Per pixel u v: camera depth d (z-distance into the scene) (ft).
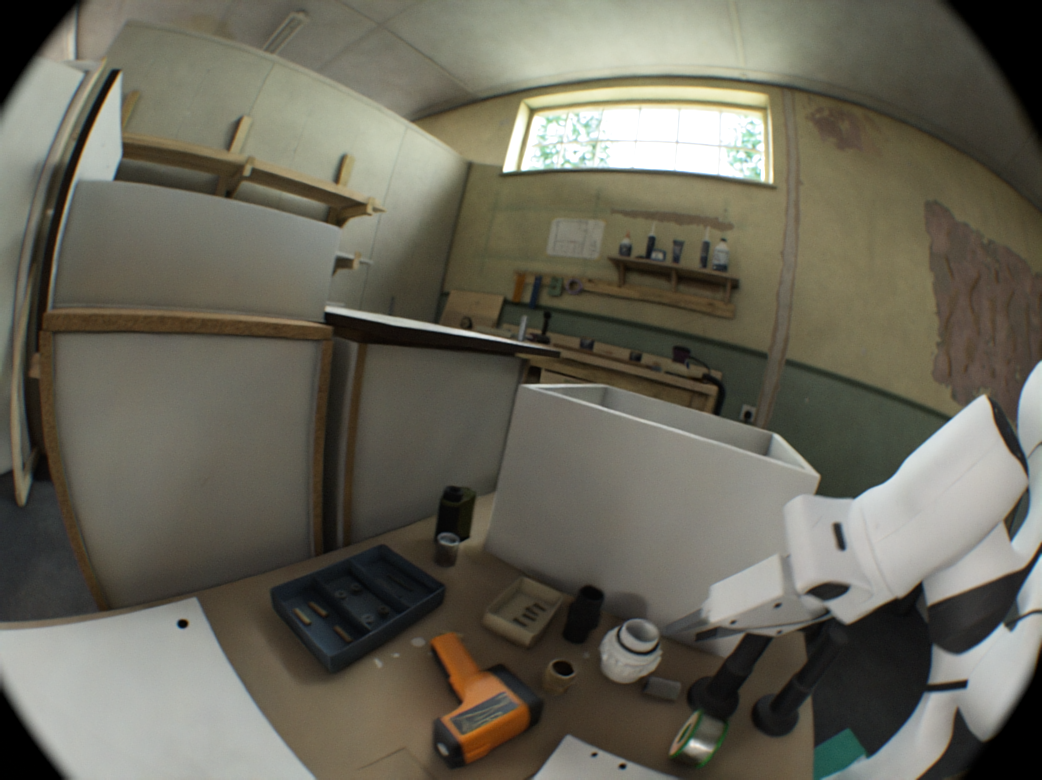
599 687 1.128
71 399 0.583
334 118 5.788
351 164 6.525
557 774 0.685
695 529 1.403
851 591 0.452
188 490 1.068
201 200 1.033
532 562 1.848
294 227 1.478
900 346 4.289
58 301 0.569
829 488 5.240
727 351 6.384
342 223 6.870
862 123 3.834
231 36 4.339
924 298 3.814
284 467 1.472
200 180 4.106
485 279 9.395
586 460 1.675
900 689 1.654
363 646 1.058
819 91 4.174
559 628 1.469
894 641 2.635
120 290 0.839
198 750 0.353
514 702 0.868
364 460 1.887
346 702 0.844
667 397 5.441
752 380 6.136
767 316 5.895
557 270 8.286
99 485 0.705
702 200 6.368
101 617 0.548
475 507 2.530
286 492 1.502
